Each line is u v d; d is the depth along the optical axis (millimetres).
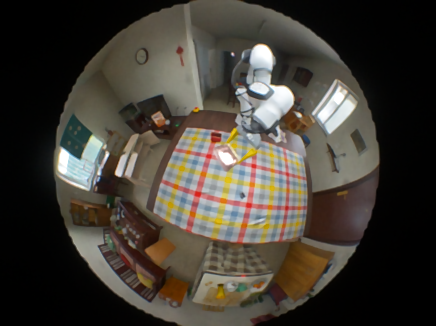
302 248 463
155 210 495
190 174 614
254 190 554
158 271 436
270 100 183
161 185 579
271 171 605
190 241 989
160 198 537
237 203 525
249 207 509
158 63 439
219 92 2913
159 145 1769
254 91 193
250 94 215
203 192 561
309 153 1240
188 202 533
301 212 432
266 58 125
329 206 465
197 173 616
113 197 1106
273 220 450
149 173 1482
